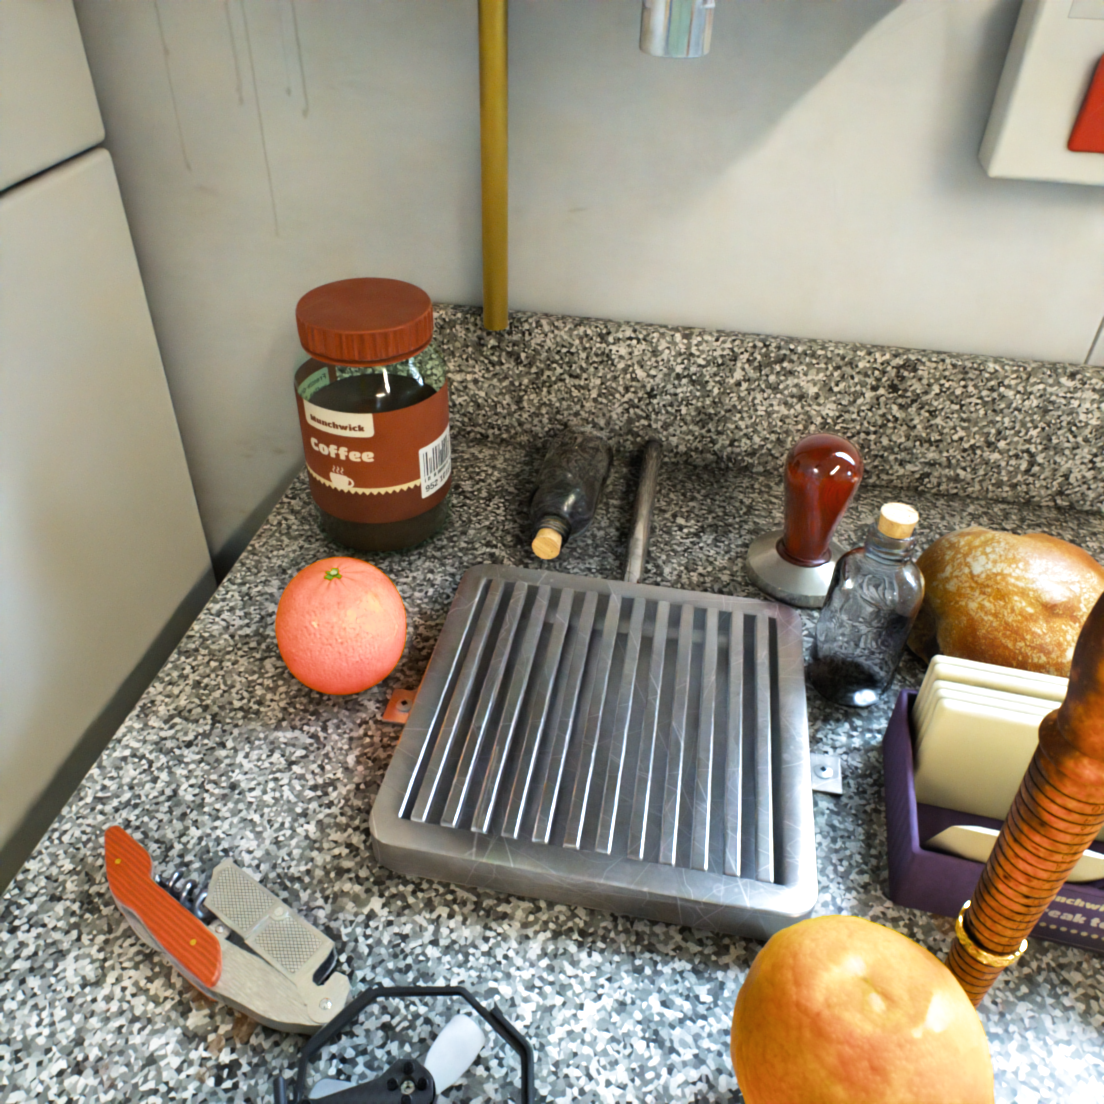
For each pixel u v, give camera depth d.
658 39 0.242
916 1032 0.239
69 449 0.527
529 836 0.374
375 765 0.407
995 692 0.367
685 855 0.369
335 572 0.417
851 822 0.388
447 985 0.331
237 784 0.398
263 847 0.374
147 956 0.337
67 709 0.556
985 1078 0.243
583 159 0.517
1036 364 0.526
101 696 0.589
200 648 0.462
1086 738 0.227
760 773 0.377
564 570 0.515
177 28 0.516
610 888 0.339
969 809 0.385
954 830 0.321
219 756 0.409
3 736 0.503
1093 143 0.431
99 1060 0.309
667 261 0.542
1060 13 0.408
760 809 0.363
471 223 0.551
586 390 0.583
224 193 0.569
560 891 0.346
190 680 0.445
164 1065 0.308
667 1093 0.304
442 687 0.412
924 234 0.506
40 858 0.368
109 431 0.563
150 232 0.594
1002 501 0.576
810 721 0.431
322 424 0.471
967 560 0.442
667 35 0.240
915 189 0.494
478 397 0.601
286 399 0.651
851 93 0.473
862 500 0.574
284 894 0.357
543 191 0.531
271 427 0.668
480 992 0.329
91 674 0.576
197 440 0.687
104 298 0.542
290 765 0.406
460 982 0.331
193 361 0.646
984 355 0.534
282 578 0.506
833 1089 0.236
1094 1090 0.306
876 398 0.550
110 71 0.537
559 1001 0.327
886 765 0.404
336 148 0.539
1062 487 0.561
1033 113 0.433
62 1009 0.322
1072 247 0.496
